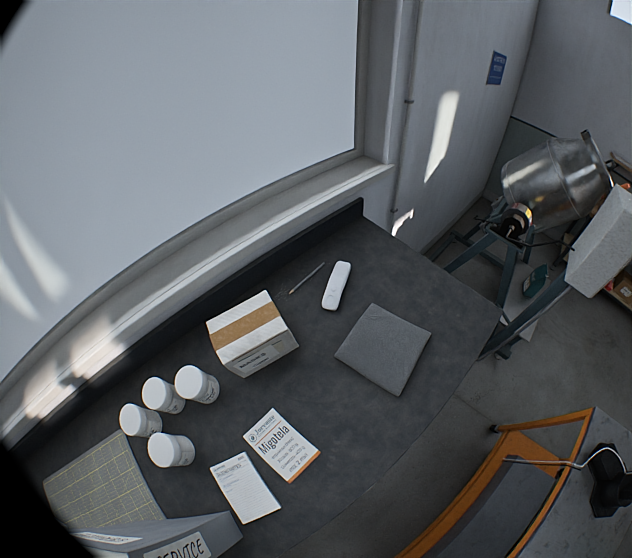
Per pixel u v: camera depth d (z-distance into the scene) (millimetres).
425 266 744
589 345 1339
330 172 813
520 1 861
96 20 116
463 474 844
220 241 561
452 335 582
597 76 1113
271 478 312
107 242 360
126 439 261
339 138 804
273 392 455
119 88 241
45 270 218
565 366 1250
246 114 510
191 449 307
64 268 267
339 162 847
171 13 227
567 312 1574
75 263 294
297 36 465
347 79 670
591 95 1247
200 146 464
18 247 142
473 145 1504
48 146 160
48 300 232
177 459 251
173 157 422
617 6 630
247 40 388
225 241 562
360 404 455
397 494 784
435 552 406
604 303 1612
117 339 336
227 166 552
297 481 317
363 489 317
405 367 502
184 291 462
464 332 588
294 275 694
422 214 1442
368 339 547
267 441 371
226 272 569
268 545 190
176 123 386
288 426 403
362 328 565
